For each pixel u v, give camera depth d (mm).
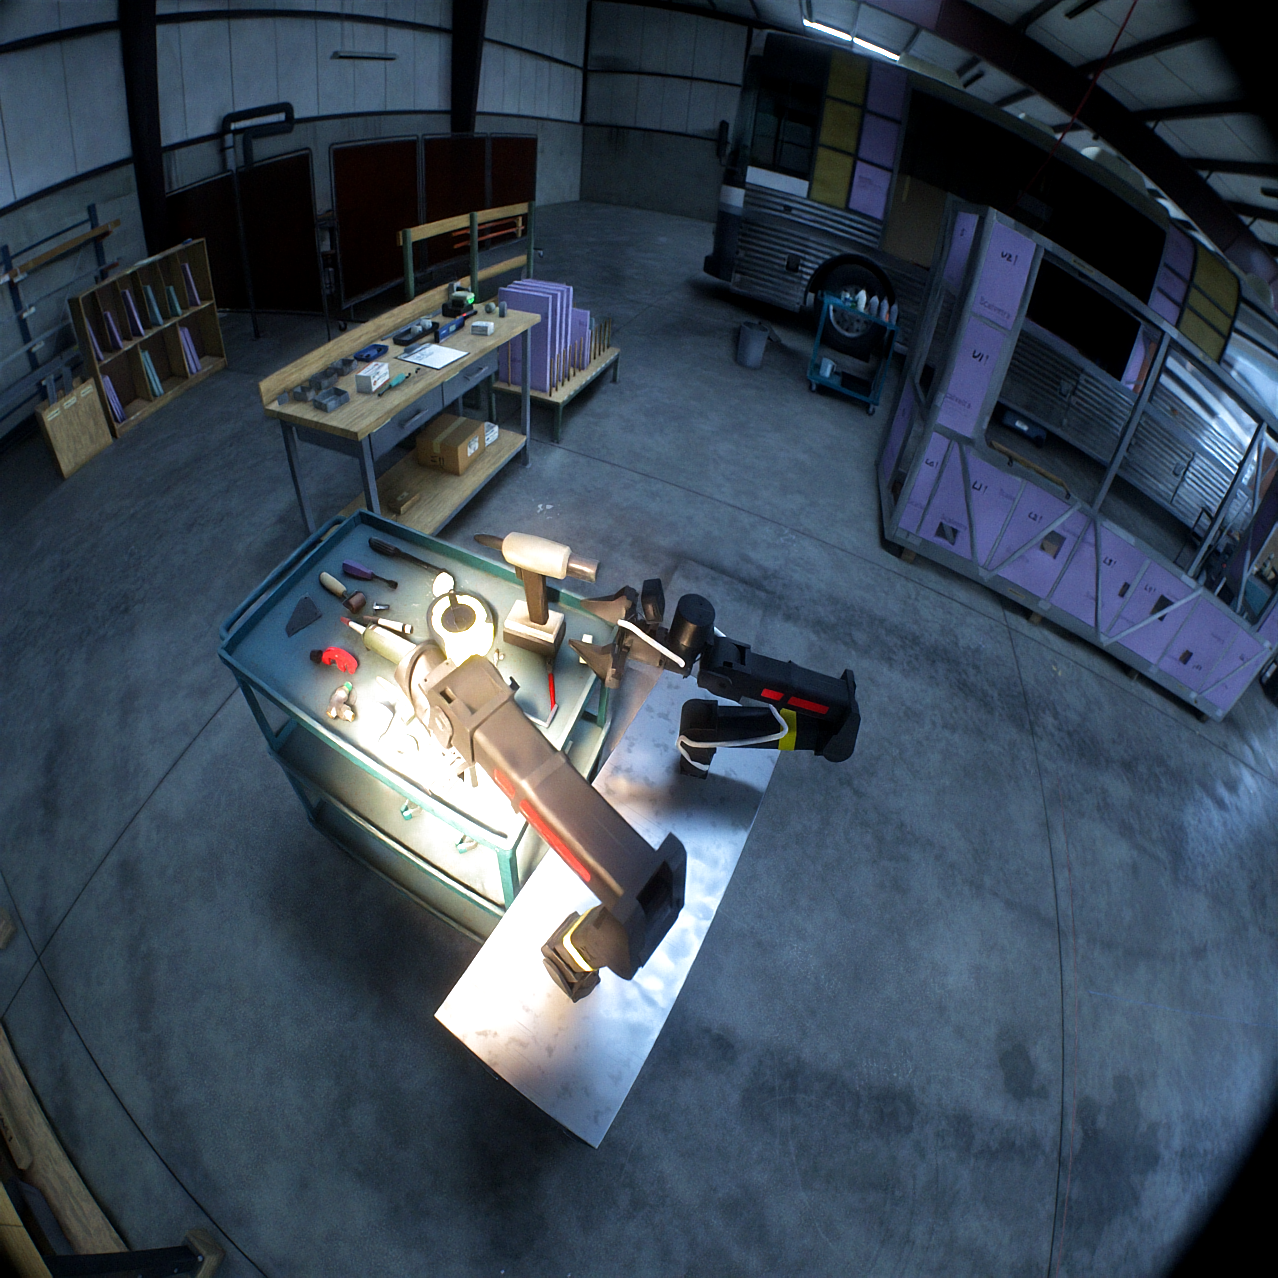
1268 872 1379
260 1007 1254
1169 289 3196
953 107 4491
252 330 5472
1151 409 4024
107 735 1755
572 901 820
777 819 1876
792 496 3408
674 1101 1239
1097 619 2496
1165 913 1423
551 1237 965
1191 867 1550
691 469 3496
